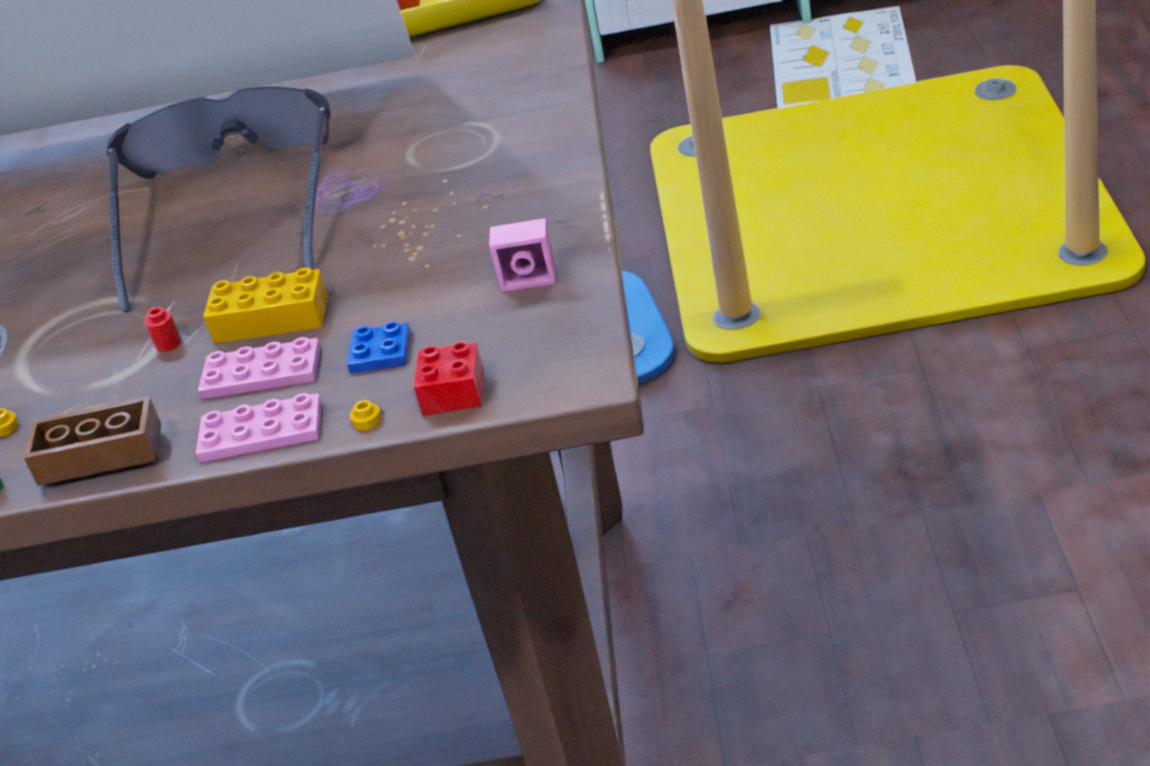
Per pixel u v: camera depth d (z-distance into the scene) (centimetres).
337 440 90.3
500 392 91.3
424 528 165.1
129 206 114.3
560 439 90.1
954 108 252.6
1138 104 248.5
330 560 163.7
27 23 114.6
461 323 97.0
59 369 100.2
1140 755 159.2
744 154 252.4
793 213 237.7
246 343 99.0
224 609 160.8
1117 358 204.5
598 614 158.3
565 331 94.7
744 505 195.2
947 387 205.6
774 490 196.3
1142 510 184.0
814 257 228.5
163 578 165.8
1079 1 197.1
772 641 178.1
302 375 94.7
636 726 172.2
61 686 156.3
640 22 282.1
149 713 151.7
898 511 190.2
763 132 256.4
